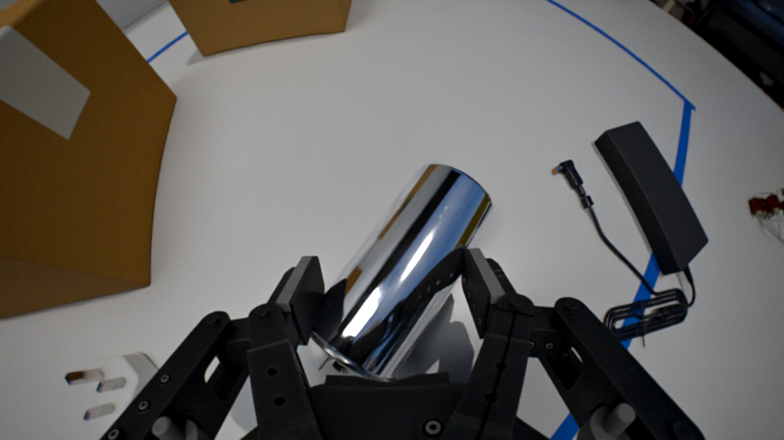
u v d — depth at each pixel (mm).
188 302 144
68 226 87
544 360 78
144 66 156
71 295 115
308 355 139
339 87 209
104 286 119
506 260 163
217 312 77
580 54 251
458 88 212
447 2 272
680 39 329
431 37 239
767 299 148
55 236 79
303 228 166
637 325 143
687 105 243
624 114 219
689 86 263
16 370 104
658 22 343
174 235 160
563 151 194
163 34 264
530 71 228
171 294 145
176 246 157
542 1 298
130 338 130
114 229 120
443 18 255
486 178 182
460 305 153
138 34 273
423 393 54
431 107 203
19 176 63
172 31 265
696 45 334
